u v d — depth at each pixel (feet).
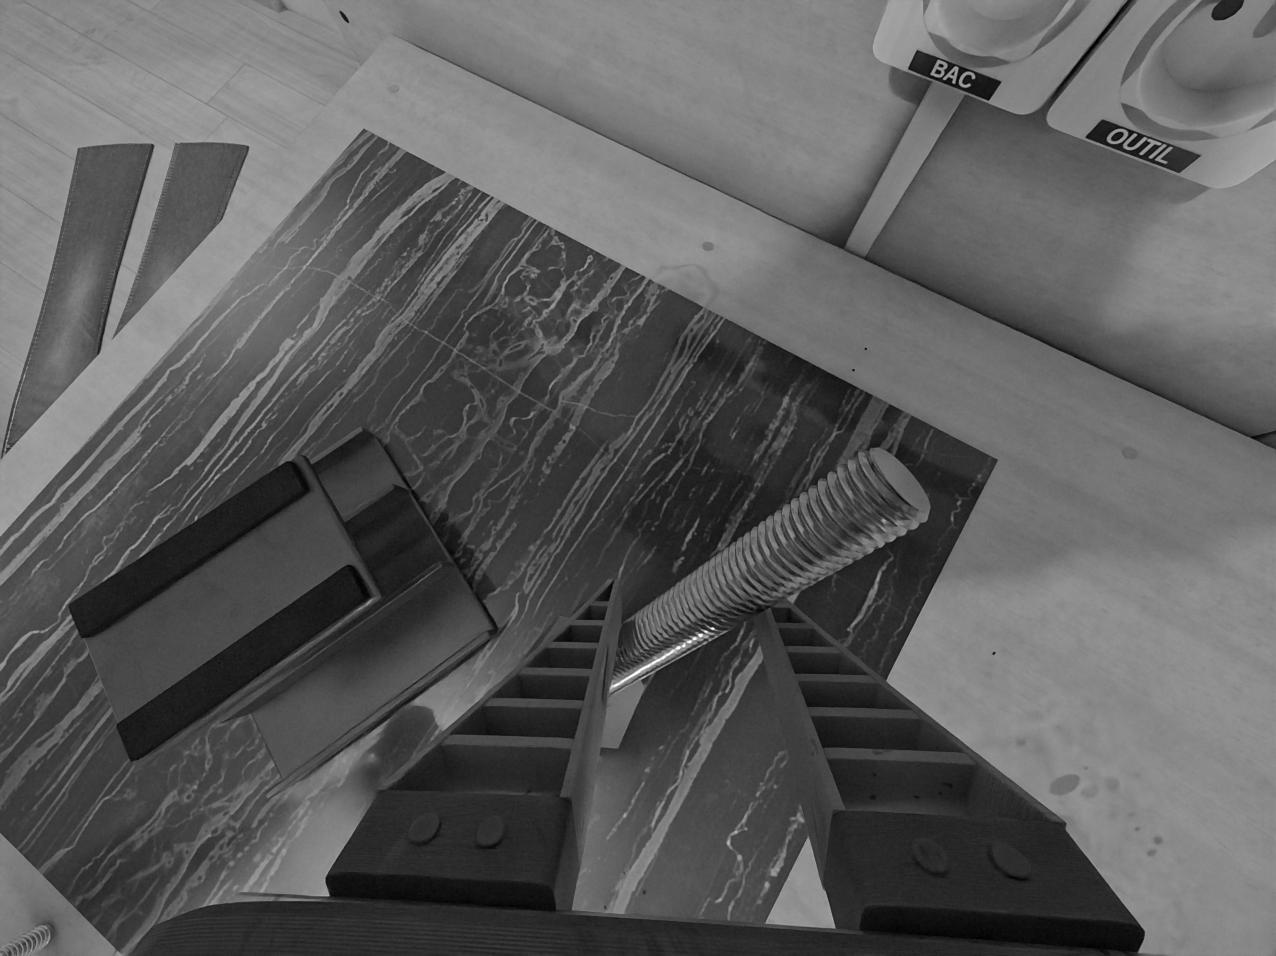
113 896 0.828
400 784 0.257
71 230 4.705
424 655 0.873
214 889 0.821
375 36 1.356
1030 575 0.861
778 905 0.772
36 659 0.927
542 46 1.065
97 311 4.474
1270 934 0.730
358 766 0.851
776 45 0.801
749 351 0.985
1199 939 0.733
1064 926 0.189
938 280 1.015
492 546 0.925
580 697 0.338
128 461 1.010
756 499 0.916
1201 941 0.732
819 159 0.930
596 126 1.178
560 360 1.006
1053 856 0.208
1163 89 0.531
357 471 0.961
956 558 0.874
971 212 0.858
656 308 1.020
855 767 0.261
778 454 0.933
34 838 0.856
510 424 0.980
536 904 0.210
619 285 1.037
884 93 0.774
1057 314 0.935
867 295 1.002
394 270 1.079
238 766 0.862
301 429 1.004
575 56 1.039
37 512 0.996
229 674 0.646
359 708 0.859
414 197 1.121
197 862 0.832
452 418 0.990
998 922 0.191
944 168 0.820
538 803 0.239
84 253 4.636
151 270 4.549
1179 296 0.793
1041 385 0.938
